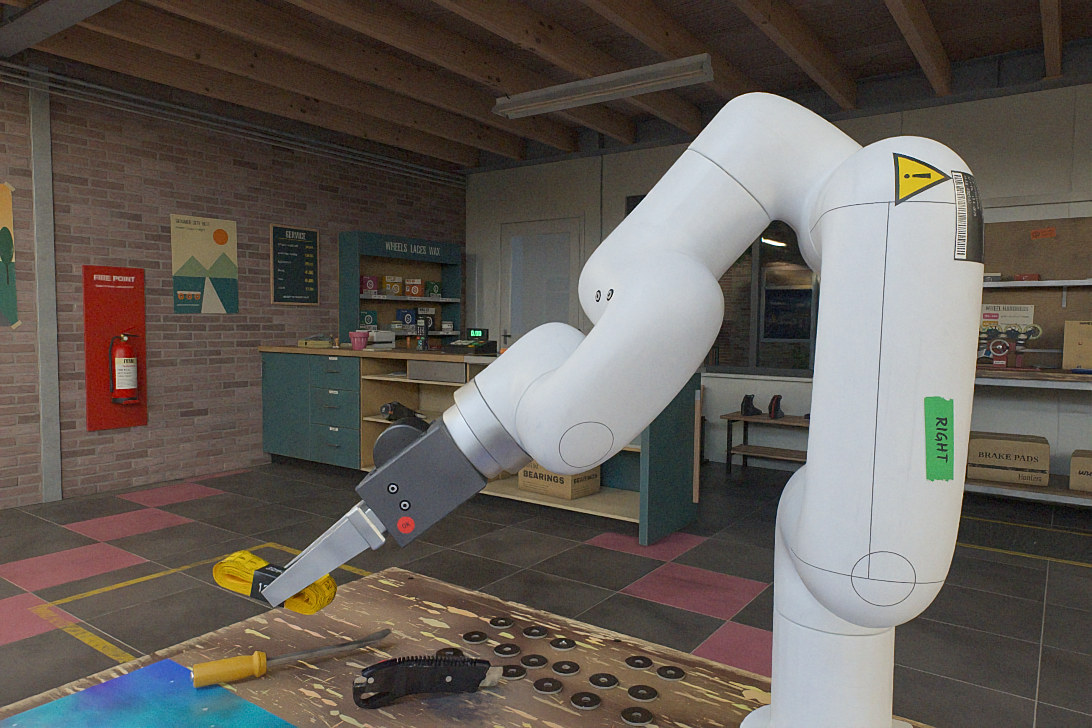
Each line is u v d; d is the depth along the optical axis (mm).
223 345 5530
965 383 378
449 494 526
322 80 5124
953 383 375
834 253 392
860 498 384
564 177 6929
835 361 390
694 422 4237
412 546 3771
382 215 6746
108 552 3636
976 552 3781
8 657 2516
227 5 3905
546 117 6272
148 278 5063
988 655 2605
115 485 4946
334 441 5304
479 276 7596
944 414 375
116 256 4889
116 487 4951
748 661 2531
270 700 726
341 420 5248
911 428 375
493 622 909
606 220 6682
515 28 3984
